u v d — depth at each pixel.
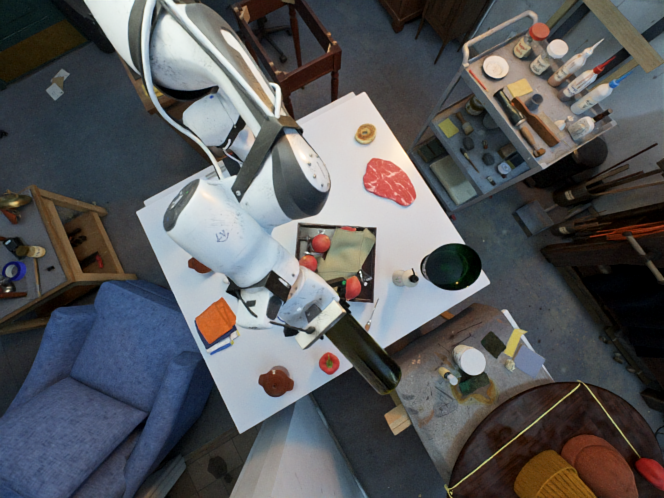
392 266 0.902
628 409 0.800
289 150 0.237
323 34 1.145
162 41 0.213
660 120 1.195
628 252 1.135
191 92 0.302
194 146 1.323
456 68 1.885
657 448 0.782
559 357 1.576
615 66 1.188
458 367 0.864
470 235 1.697
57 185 1.777
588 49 0.841
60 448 0.816
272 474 0.826
